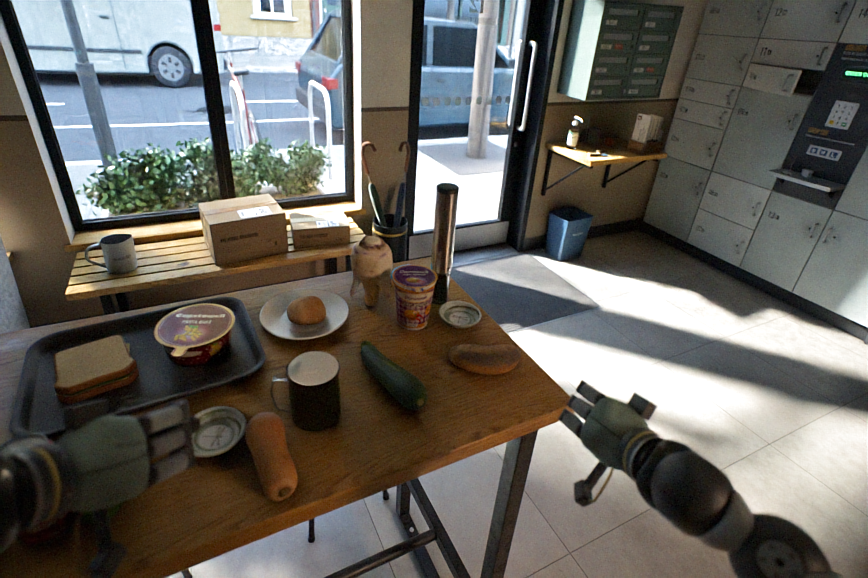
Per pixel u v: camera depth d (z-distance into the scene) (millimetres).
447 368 914
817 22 2805
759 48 3085
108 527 436
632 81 3068
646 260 3662
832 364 2661
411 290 955
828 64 2792
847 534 1774
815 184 2795
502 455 1978
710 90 3396
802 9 2859
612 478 1911
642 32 2916
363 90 2572
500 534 1018
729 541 440
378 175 2835
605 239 3958
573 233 3465
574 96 3012
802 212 3008
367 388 854
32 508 375
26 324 2187
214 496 654
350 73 2642
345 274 1200
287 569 1534
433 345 973
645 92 3148
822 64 2810
